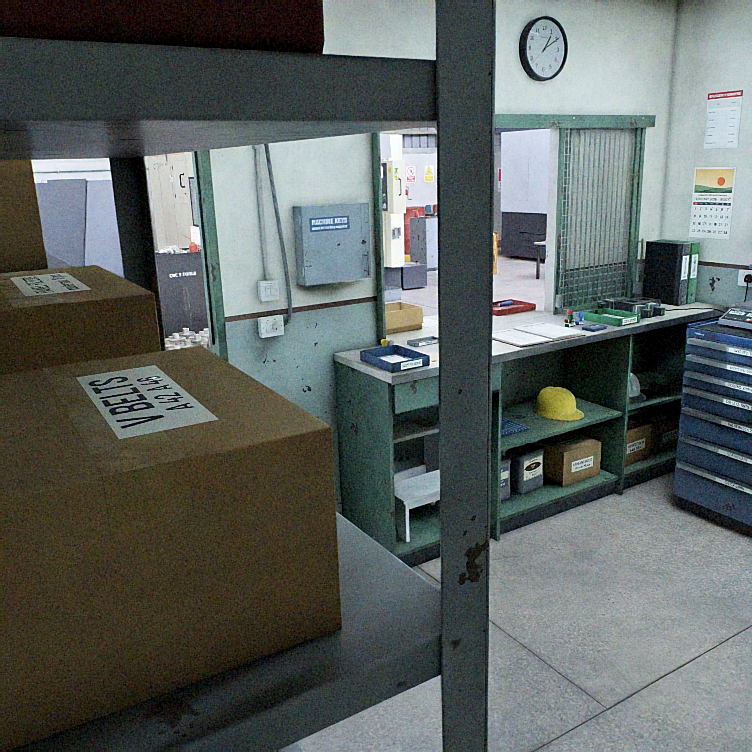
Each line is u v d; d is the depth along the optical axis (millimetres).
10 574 364
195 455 401
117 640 401
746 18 3873
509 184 13884
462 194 395
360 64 352
